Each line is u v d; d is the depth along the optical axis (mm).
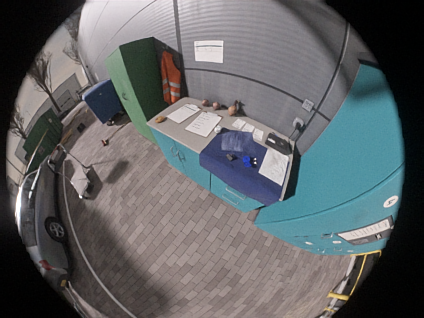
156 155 1928
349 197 176
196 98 1215
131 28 569
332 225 281
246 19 301
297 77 459
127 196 1511
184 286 824
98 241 1014
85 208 1297
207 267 996
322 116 503
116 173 1740
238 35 446
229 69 735
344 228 209
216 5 256
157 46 795
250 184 662
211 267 995
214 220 1344
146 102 1273
